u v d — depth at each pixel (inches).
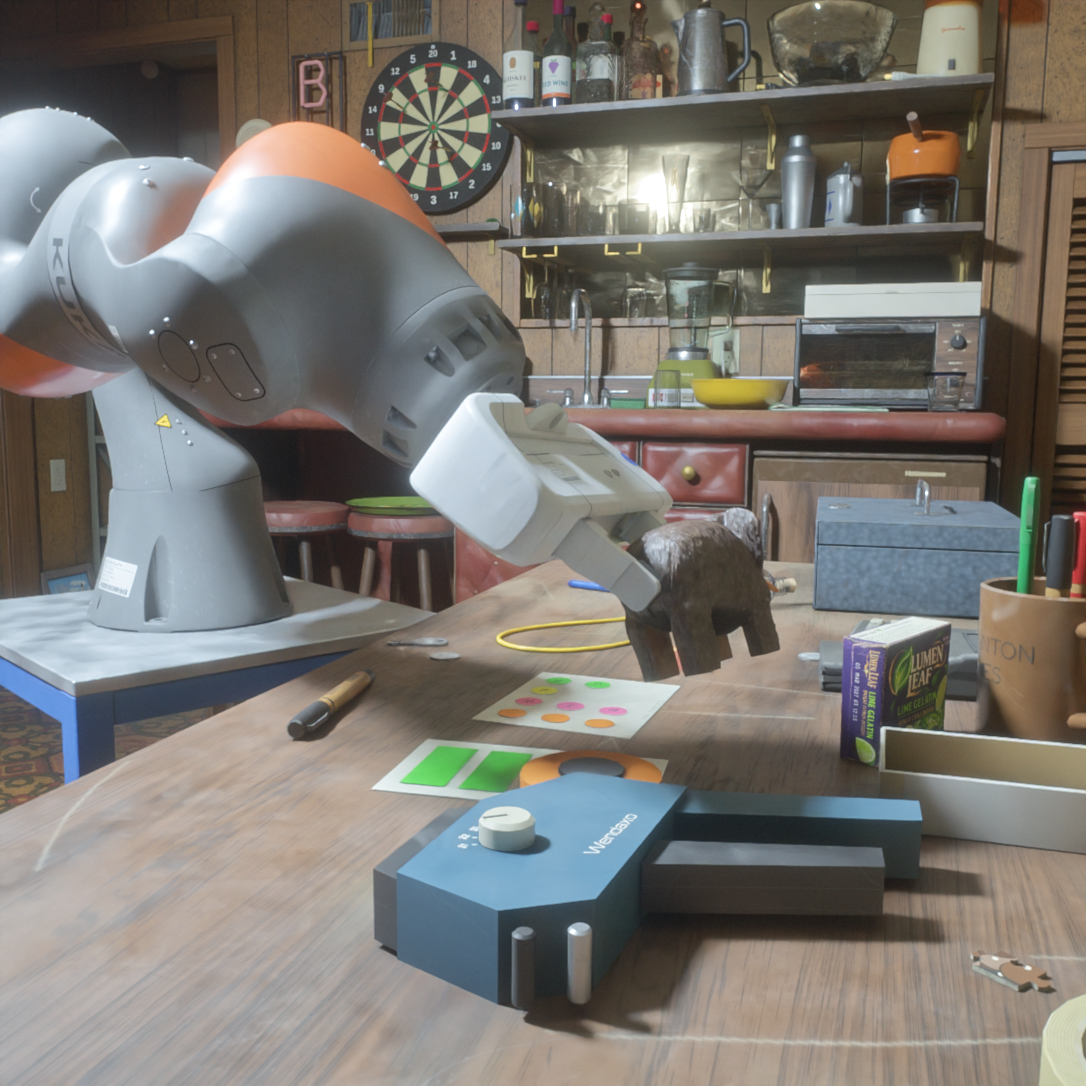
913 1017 14.35
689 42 104.10
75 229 26.56
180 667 42.75
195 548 48.91
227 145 127.75
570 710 28.34
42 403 151.72
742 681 31.57
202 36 126.97
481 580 103.47
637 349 116.43
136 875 18.38
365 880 18.27
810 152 103.11
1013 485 106.40
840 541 41.77
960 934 16.61
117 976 15.17
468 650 35.15
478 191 117.95
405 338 21.08
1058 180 102.72
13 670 45.34
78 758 40.38
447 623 39.37
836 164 107.84
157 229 25.62
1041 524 106.90
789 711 28.54
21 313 29.89
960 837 20.22
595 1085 12.86
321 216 21.31
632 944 16.20
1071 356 104.79
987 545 40.44
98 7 131.17
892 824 18.08
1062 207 102.90
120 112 163.88
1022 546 25.94
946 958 15.88
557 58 106.29
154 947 15.98
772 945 16.21
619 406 112.25
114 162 28.11
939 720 26.11
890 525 41.23
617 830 17.09
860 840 18.16
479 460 18.54
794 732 26.72
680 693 30.20
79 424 158.86
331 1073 13.04
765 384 94.75
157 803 21.65
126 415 48.73
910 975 15.40
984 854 19.57
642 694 29.96
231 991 14.82
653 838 17.25
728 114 105.42
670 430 94.88
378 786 22.64
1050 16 100.82
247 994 14.75
